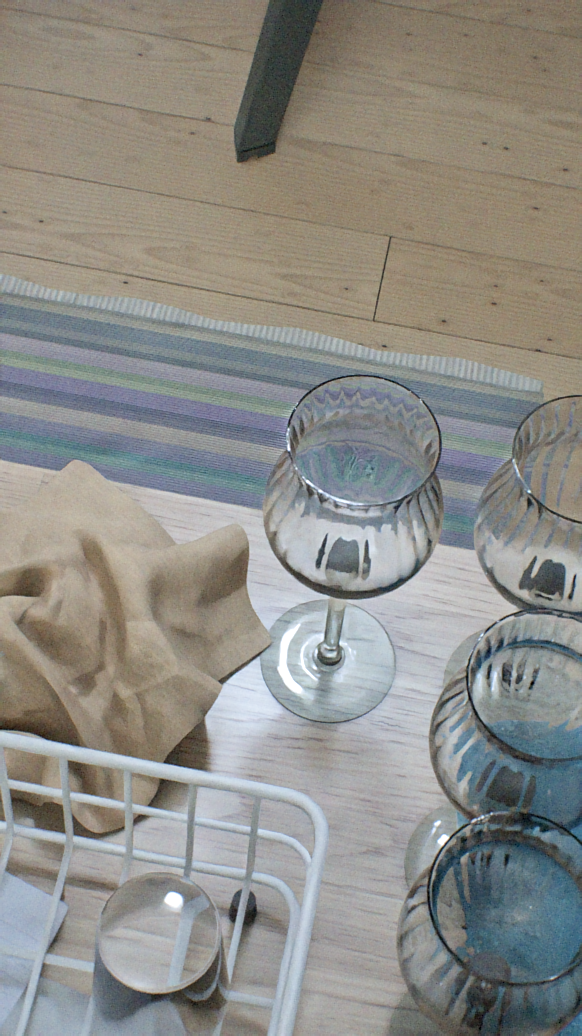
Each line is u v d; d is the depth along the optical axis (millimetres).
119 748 919
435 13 2492
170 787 924
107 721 923
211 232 2273
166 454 2095
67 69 2400
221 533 938
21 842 904
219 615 952
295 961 755
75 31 2436
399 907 898
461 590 992
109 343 2170
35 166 2313
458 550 1004
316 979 877
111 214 2279
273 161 2339
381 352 2192
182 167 2325
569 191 2341
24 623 899
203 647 945
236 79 2408
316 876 774
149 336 2179
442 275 2259
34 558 905
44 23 2440
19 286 2212
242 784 793
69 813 851
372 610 982
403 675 963
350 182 2328
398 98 2407
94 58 2413
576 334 2224
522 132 2389
